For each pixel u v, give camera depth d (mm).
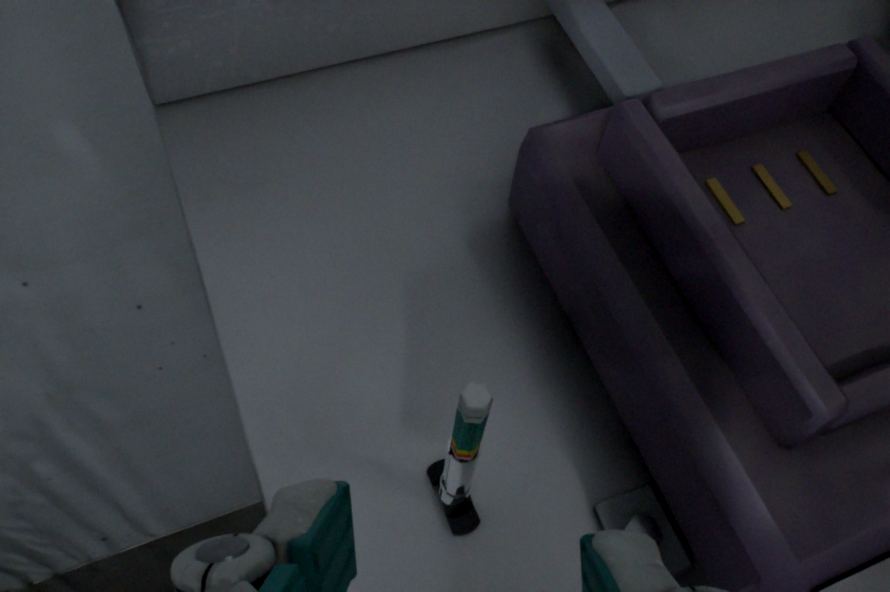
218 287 301
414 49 376
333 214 322
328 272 307
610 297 259
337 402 280
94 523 785
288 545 120
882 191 283
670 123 263
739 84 266
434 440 275
